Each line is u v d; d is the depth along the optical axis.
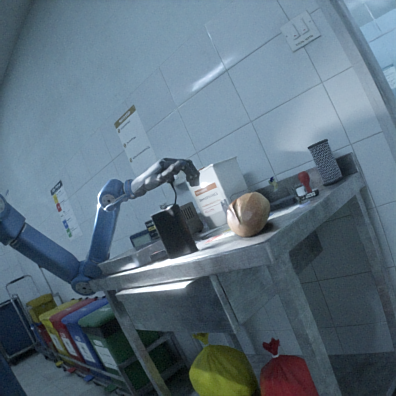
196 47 1.252
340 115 0.977
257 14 1.042
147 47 1.432
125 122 1.678
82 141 2.037
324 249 1.152
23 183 3.088
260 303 0.841
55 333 2.557
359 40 0.898
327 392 0.662
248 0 1.044
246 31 1.092
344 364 1.094
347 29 0.875
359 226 0.959
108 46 1.611
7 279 4.095
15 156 3.060
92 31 1.667
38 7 2.023
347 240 1.082
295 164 1.135
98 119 1.848
